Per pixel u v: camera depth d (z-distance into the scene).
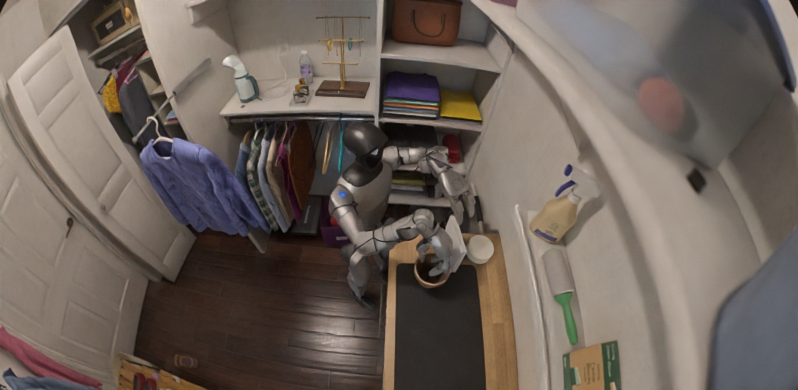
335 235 1.837
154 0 0.470
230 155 1.339
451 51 1.039
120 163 1.013
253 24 1.066
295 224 1.947
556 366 0.433
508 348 0.779
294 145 1.360
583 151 0.539
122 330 1.164
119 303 1.202
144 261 1.343
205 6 0.761
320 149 1.848
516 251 0.888
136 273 1.457
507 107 0.993
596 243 0.485
